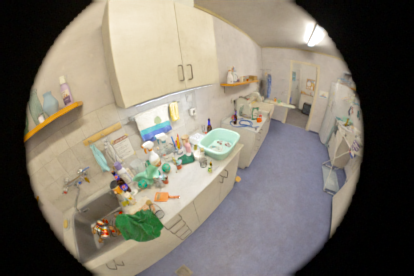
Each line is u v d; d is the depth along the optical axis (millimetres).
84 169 539
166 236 627
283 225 875
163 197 655
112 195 732
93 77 490
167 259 781
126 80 425
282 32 1105
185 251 873
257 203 1265
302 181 1298
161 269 664
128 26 307
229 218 1178
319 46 933
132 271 458
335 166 1180
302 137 2284
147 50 432
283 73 2389
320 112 1965
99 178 691
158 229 473
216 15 947
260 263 584
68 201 471
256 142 1654
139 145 908
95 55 435
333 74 1187
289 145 2139
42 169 301
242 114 1938
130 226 371
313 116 2196
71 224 366
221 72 1412
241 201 1354
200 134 1303
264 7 580
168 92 611
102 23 314
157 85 548
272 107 1881
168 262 749
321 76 1524
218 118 1691
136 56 409
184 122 1210
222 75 1448
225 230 1049
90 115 553
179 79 632
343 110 1100
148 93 529
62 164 440
